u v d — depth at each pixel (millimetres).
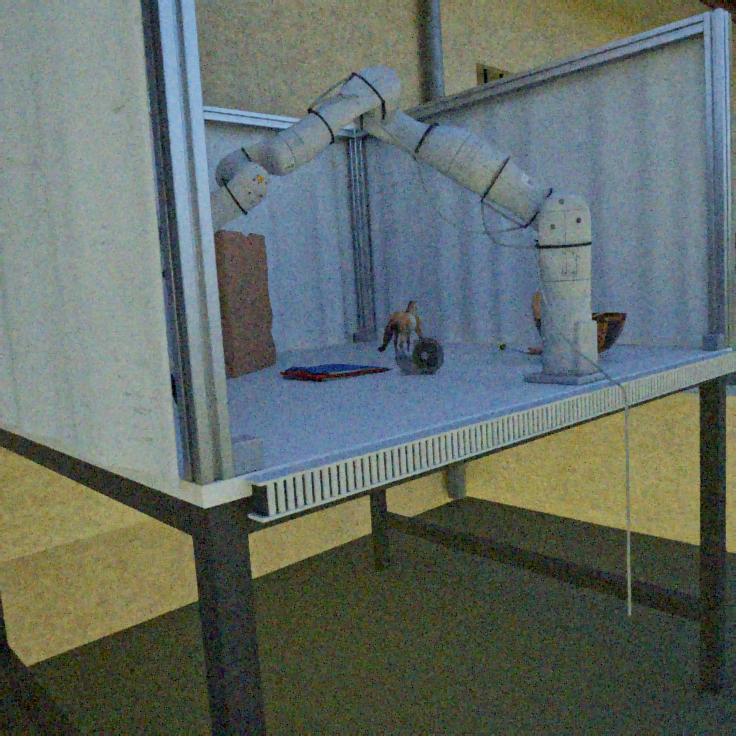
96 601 2221
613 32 4369
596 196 1883
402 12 3066
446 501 3409
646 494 2816
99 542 2222
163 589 2383
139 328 763
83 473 1022
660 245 1762
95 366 837
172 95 681
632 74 1767
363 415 1070
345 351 2213
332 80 2807
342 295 2531
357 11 2884
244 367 1738
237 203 1182
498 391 1217
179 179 690
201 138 704
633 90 1771
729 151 1596
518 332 2136
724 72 1562
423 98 3181
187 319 704
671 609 1789
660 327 1788
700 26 1575
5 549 2026
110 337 811
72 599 2168
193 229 713
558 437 3085
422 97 3176
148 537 2338
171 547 2398
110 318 807
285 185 2360
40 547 2095
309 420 1057
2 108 1020
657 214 1757
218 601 753
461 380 1385
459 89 3354
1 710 1754
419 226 2381
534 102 1979
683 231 1714
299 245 2402
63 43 804
